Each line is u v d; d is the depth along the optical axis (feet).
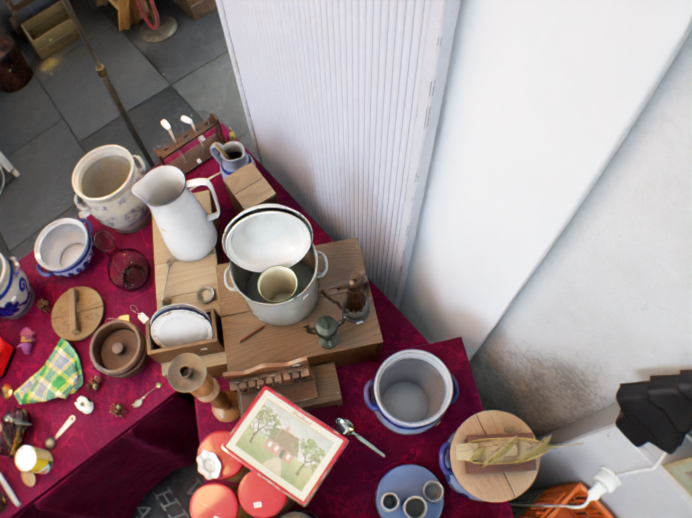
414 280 5.832
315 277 4.441
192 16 11.212
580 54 2.290
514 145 3.098
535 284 4.073
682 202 2.436
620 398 3.361
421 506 4.496
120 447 5.314
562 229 3.316
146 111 10.120
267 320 4.690
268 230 4.433
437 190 4.200
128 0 10.649
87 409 5.020
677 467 3.234
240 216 4.107
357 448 4.944
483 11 2.612
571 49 2.315
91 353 4.994
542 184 3.105
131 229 5.911
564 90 2.511
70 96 10.407
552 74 2.510
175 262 5.376
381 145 4.162
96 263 5.871
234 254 4.352
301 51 4.197
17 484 4.780
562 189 2.982
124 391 5.219
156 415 5.251
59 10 11.159
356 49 3.538
